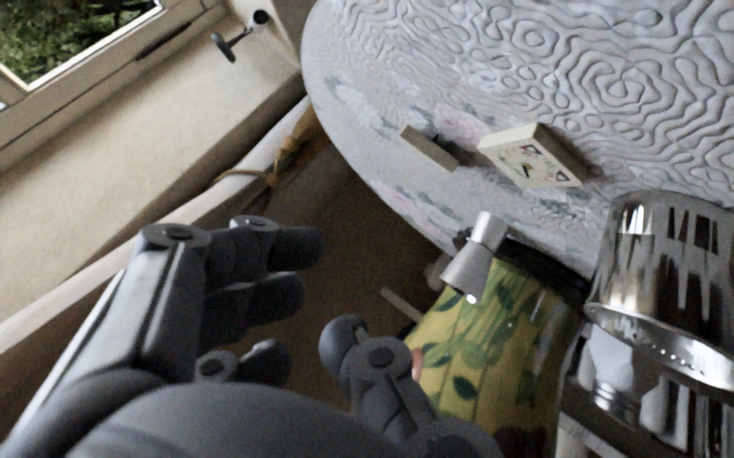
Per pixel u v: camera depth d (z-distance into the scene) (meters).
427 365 0.246
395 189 0.453
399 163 0.364
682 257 0.125
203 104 0.662
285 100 0.736
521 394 0.222
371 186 0.536
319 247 0.094
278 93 0.714
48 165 0.513
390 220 0.940
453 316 0.285
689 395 0.434
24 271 0.386
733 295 0.109
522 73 0.167
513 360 0.241
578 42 0.137
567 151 0.180
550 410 0.223
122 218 0.468
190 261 0.053
